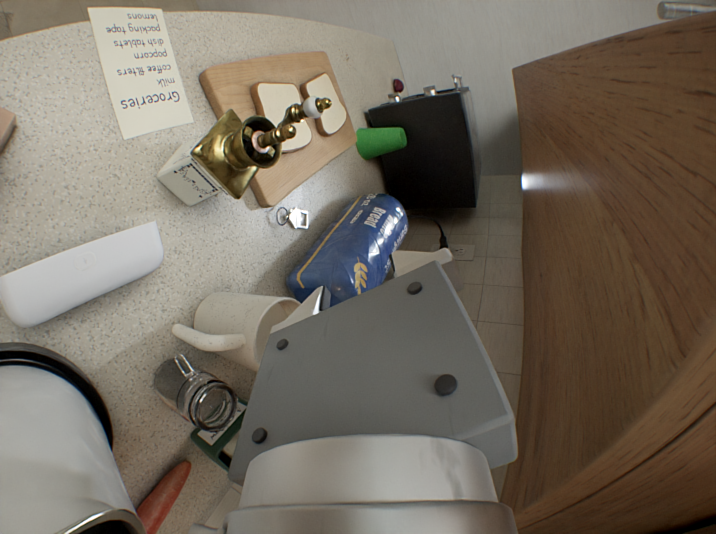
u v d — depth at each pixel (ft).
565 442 0.343
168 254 0.950
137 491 0.797
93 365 0.719
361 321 0.365
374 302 0.382
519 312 1.498
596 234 0.326
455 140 1.888
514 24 1.923
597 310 0.315
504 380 1.212
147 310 0.892
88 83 0.583
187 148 0.835
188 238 1.016
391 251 1.633
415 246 2.454
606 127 0.236
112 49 0.606
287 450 0.183
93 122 0.637
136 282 0.851
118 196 0.763
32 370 0.473
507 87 2.457
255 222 1.300
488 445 0.191
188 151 0.803
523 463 0.625
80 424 0.437
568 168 0.459
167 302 0.959
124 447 0.784
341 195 1.907
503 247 2.035
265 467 0.183
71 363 0.634
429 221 2.748
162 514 0.771
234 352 0.902
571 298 0.470
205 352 1.111
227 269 1.189
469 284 1.847
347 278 1.318
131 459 0.800
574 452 0.291
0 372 0.390
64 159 0.587
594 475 0.245
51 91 0.494
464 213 2.668
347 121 1.792
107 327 0.765
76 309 0.675
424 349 0.271
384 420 0.231
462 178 2.060
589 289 0.359
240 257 1.244
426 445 0.167
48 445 0.301
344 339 0.355
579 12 1.454
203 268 1.086
